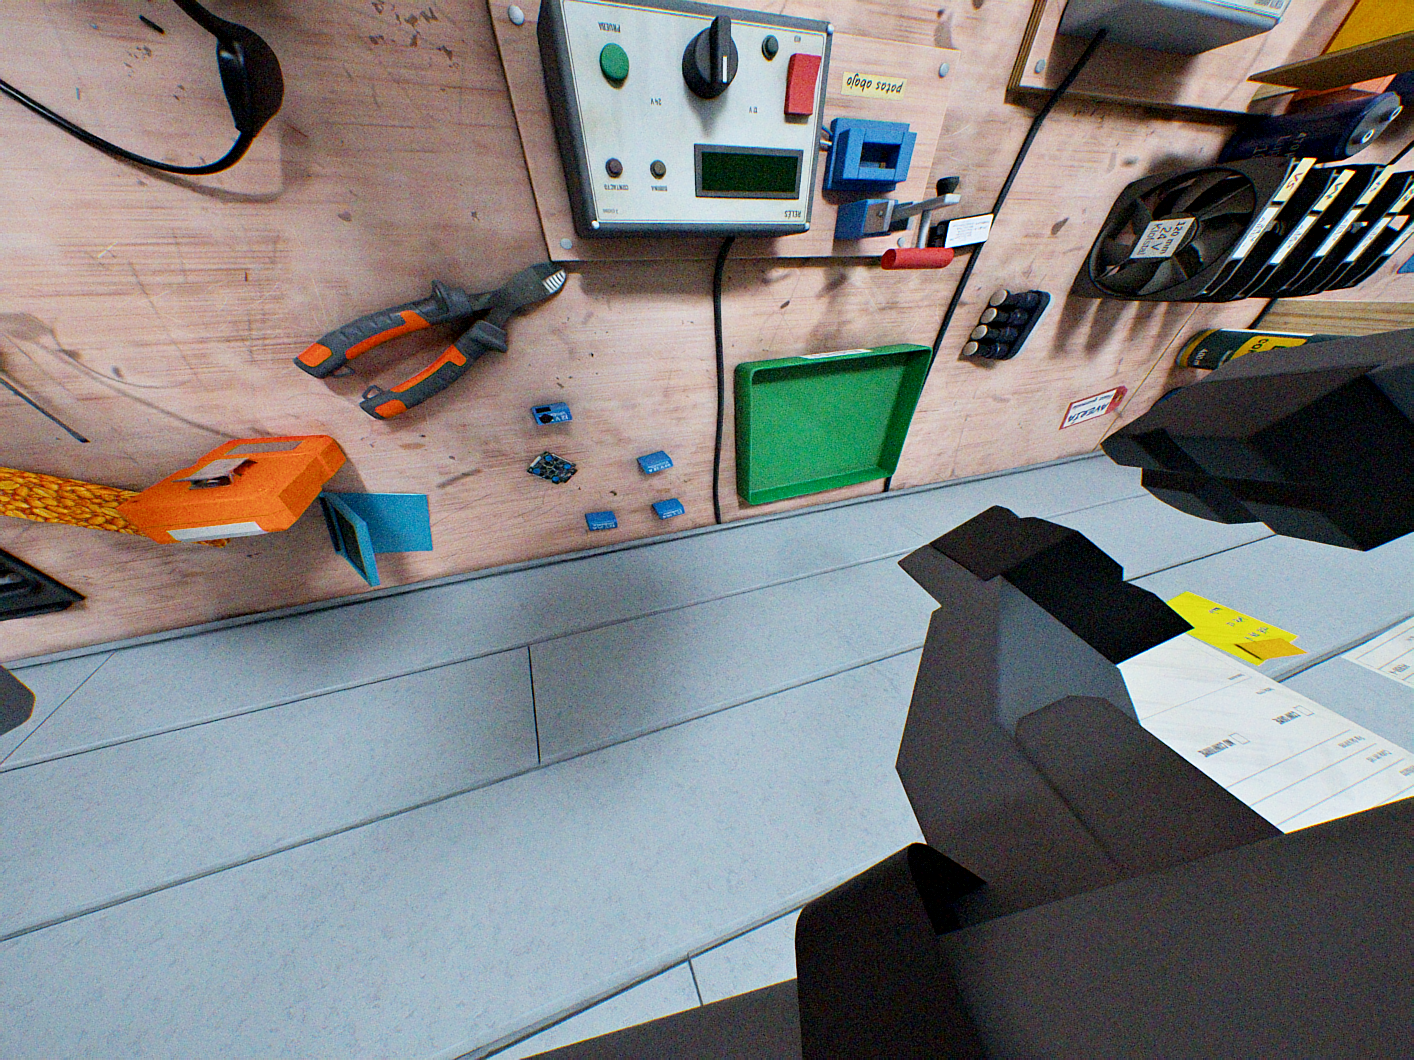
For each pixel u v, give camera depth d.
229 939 0.215
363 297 0.285
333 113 0.230
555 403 0.369
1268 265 0.396
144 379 0.277
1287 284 0.419
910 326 0.438
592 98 0.218
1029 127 0.348
